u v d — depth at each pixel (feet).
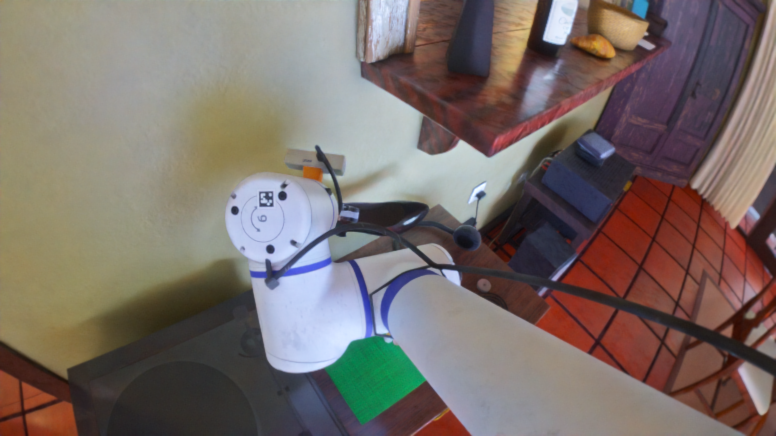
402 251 1.313
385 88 1.728
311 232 1.139
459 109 1.362
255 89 1.603
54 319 1.749
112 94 1.235
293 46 1.555
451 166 3.235
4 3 0.768
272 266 1.131
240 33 1.377
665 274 4.307
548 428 0.349
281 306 1.123
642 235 5.059
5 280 1.391
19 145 1.106
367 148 2.349
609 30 2.301
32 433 3.018
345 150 2.240
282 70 1.612
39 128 1.125
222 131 1.655
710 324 3.224
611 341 3.703
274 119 1.780
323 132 2.031
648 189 6.017
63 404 3.440
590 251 4.962
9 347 1.634
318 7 1.480
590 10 2.444
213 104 1.533
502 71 1.693
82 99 1.172
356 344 2.234
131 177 1.523
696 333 0.254
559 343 0.499
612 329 3.838
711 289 3.722
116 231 1.657
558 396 0.377
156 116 1.411
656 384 2.961
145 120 1.392
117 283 1.879
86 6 0.966
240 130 1.709
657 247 4.784
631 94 5.262
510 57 1.875
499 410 0.453
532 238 3.901
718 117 4.305
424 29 2.244
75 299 1.760
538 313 2.264
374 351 2.187
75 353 2.041
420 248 1.310
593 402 0.324
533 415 0.387
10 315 1.524
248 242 1.129
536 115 1.343
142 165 1.520
